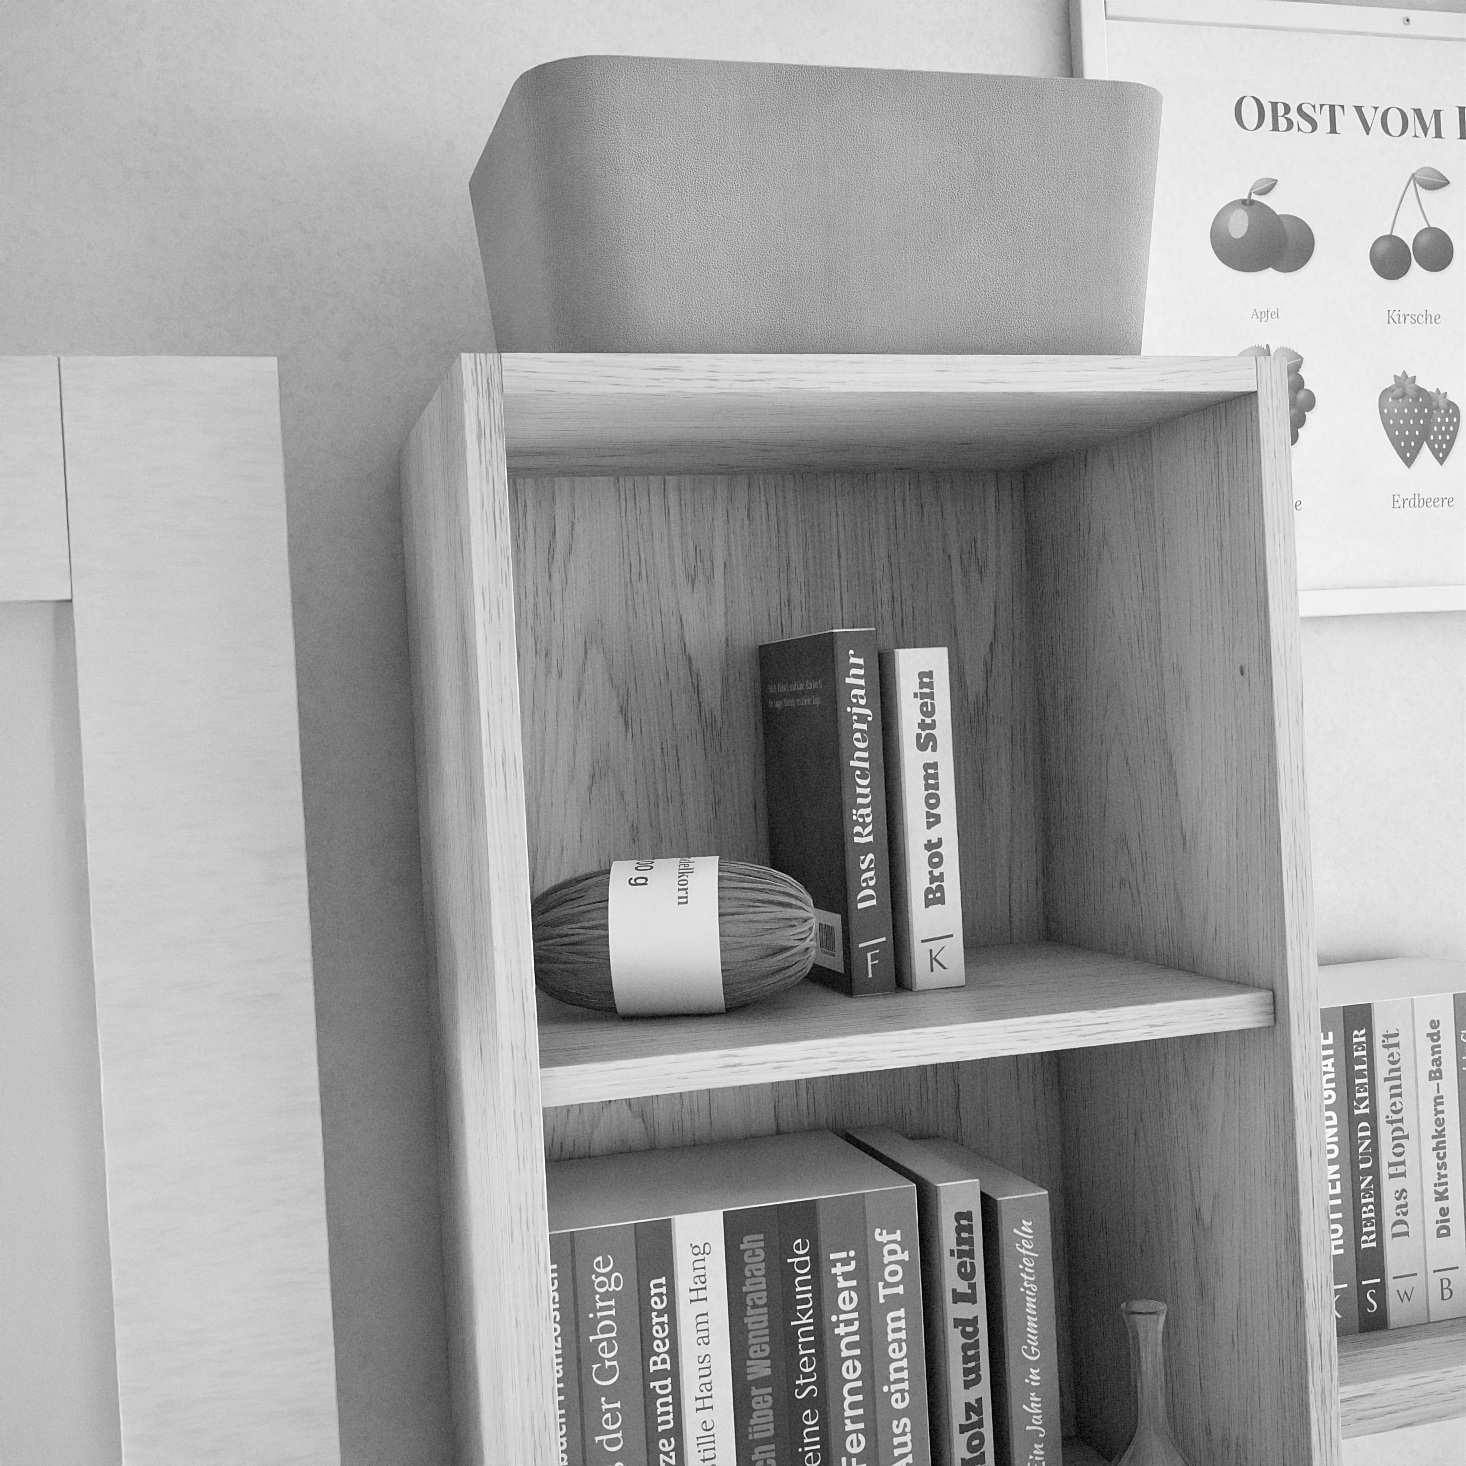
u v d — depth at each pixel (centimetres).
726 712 113.1
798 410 90.8
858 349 89.0
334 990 108.3
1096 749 111.5
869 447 104.7
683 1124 112.2
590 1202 99.3
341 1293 108.3
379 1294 108.9
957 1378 99.6
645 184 85.3
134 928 90.6
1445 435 128.9
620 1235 95.0
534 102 85.7
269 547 92.5
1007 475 118.4
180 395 91.3
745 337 87.3
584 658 110.6
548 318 88.2
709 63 85.6
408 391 109.7
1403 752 129.0
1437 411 128.7
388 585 109.3
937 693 100.5
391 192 109.5
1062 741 115.8
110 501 90.4
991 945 117.9
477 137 110.9
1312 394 125.9
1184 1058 103.3
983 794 117.8
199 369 91.6
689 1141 112.3
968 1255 99.8
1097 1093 113.9
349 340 108.7
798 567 114.4
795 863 107.4
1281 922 93.1
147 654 90.8
